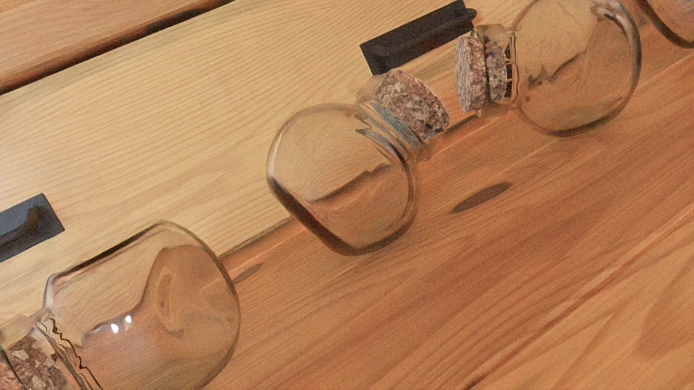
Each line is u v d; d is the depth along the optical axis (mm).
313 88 438
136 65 387
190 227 405
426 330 168
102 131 380
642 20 577
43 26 347
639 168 210
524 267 177
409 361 155
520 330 144
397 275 222
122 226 387
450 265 207
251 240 444
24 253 364
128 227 388
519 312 152
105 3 360
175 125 399
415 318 179
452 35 483
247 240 442
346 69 448
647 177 199
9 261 361
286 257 338
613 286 143
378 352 168
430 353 154
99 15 359
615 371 113
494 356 138
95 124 378
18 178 361
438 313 174
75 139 374
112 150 383
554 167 261
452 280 193
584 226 185
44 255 368
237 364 211
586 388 112
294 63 431
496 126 424
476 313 163
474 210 255
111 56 381
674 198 173
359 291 225
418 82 256
